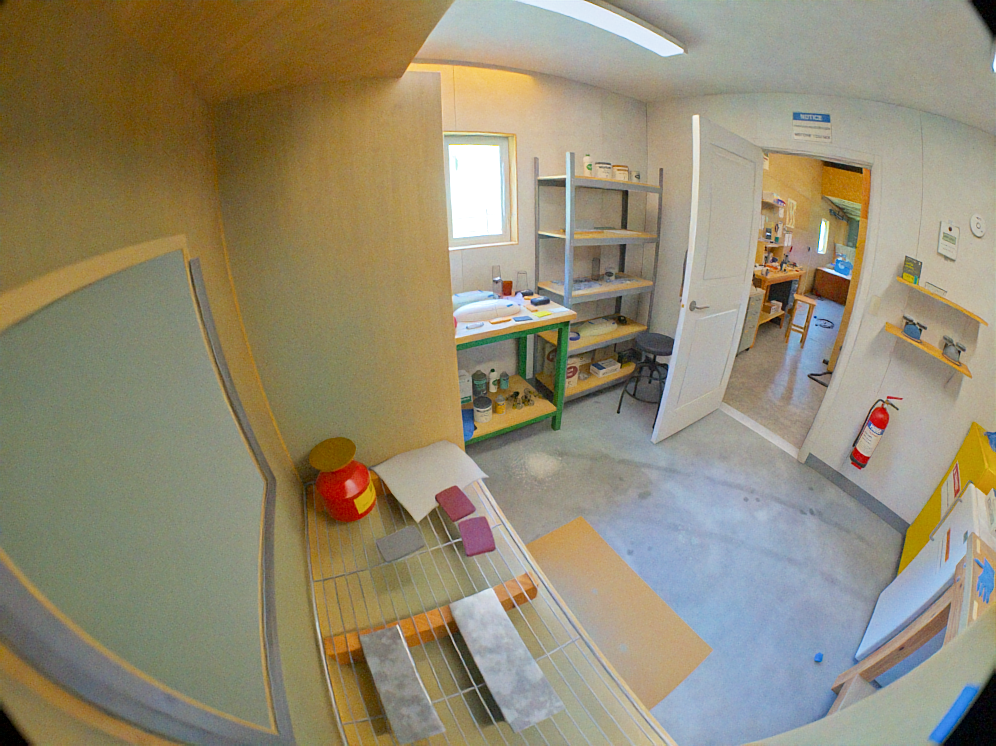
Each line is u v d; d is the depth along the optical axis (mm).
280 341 755
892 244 899
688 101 1904
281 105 544
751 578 1113
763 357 3162
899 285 912
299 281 726
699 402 2195
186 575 211
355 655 497
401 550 708
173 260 337
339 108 605
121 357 206
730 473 1778
